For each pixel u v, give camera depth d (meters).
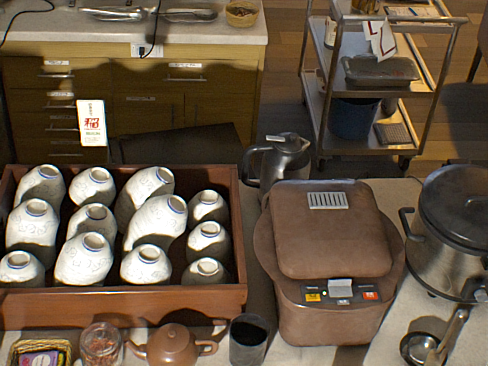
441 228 1.559
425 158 3.361
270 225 1.601
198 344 1.456
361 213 1.579
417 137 3.493
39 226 1.549
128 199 1.716
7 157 2.821
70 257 1.459
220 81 2.711
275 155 1.793
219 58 2.644
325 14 4.477
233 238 1.703
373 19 2.604
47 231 1.566
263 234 1.576
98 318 1.517
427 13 2.821
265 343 1.448
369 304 1.439
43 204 1.580
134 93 2.706
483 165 3.354
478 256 1.544
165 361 1.409
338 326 1.490
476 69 3.903
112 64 2.612
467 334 1.614
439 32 2.734
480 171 1.689
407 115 3.320
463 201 1.593
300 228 1.525
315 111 3.310
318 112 3.306
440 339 1.597
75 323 1.521
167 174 1.733
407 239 1.749
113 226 1.618
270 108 3.590
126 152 2.471
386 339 1.586
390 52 2.703
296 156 1.787
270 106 3.605
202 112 2.797
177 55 2.617
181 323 1.558
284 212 1.570
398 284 1.722
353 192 1.634
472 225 1.537
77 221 1.590
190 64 2.647
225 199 1.894
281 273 1.487
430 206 1.594
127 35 2.506
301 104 3.643
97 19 2.567
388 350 1.562
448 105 3.750
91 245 1.471
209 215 1.764
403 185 2.028
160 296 1.489
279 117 3.534
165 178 1.716
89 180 1.681
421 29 2.717
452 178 1.658
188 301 1.510
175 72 2.664
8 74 2.592
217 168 1.820
